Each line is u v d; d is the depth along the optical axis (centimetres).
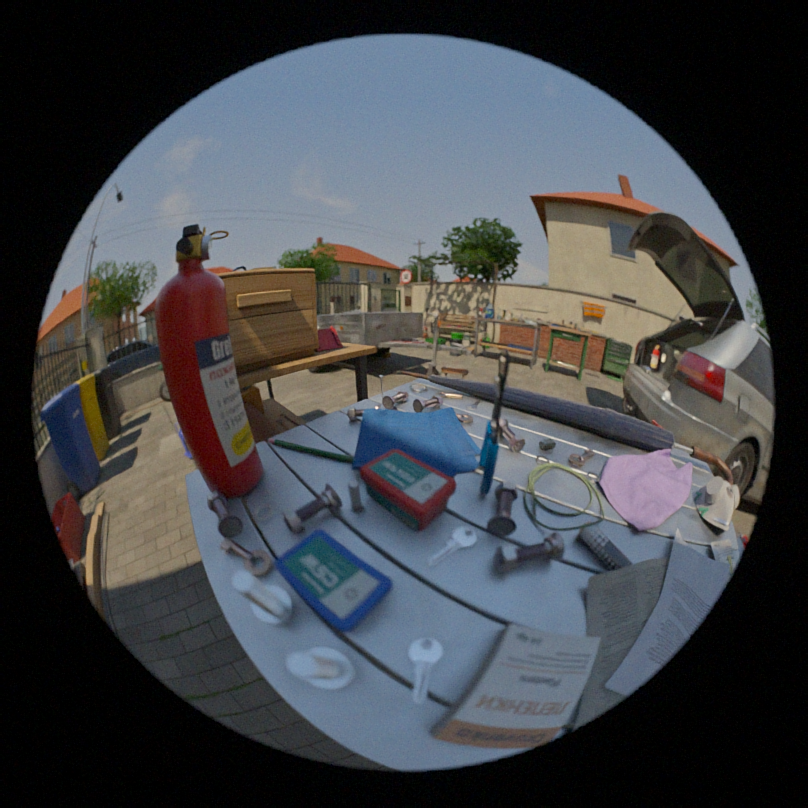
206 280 13.0
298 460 27.7
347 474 25.8
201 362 14.5
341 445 31.4
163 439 136.3
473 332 593.6
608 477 20.3
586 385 287.4
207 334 14.5
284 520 16.7
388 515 20.3
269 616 8.6
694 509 9.9
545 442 28.9
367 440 31.9
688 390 59.7
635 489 17.6
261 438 83.3
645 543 10.9
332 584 11.4
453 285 581.0
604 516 15.4
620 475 20.7
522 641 6.9
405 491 18.5
